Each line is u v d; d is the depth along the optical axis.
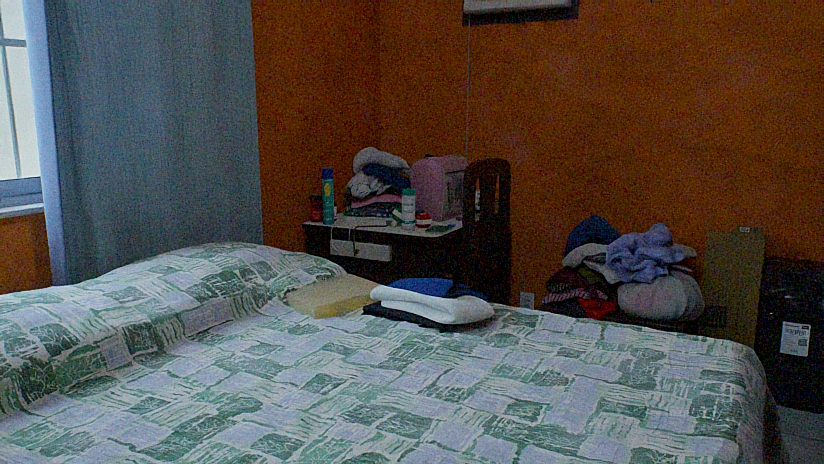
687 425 1.274
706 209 3.111
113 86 2.188
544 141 3.419
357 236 2.931
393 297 1.907
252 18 2.837
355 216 3.149
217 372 1.543
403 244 2.832
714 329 2.981
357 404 1.376
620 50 3.167
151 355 1.633
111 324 1.588
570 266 3.140
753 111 2.950
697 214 3.134
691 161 3.105
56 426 1.285
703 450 1.175
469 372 1.531
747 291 2.889
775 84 2.893
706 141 3.060
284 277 2.099
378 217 3.118
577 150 3.347
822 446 2.560
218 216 2.573
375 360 1.608
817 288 2.744
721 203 3.077
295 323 1.872
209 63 2.465
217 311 1.843
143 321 1.647
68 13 1.971
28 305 1.565
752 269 2.864
